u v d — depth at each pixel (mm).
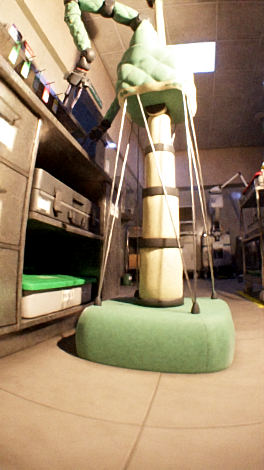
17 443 199
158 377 534
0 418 256
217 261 4410
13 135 717
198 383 480
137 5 2467
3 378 421
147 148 1045
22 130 765
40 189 838
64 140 1041
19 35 1242
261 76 3439
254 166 5467
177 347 585
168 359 577
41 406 338
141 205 5433
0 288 582
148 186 987
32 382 439
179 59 1021
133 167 4910
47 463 168
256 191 1756
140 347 611
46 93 1373
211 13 2506
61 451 205
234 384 444
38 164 1301
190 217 5122
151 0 1535
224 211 5253
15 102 728
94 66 3007
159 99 1054
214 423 291
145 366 586
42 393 395
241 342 762
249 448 193
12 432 225
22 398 352
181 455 207
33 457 174
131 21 1136
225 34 2781
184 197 5559
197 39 2905
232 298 1843
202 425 290
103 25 2737
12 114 713
